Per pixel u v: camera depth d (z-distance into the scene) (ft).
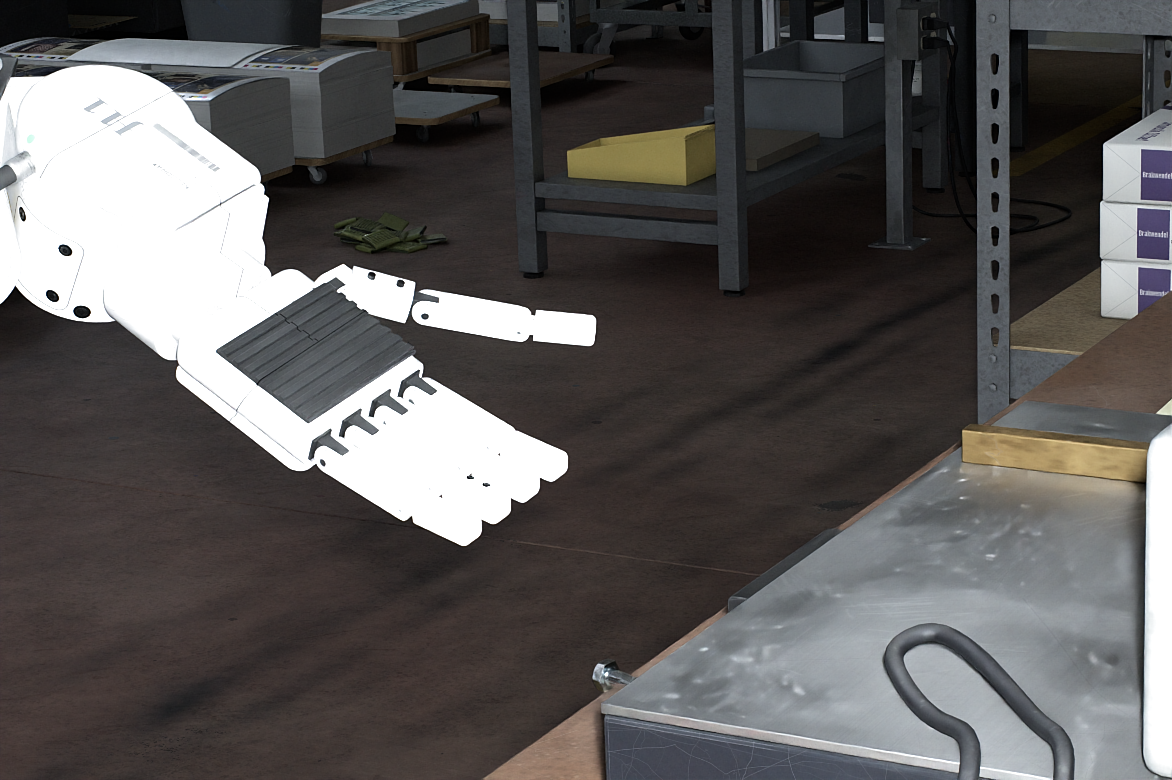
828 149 20.198
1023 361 10.905
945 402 16.408
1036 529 4.146
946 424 15.990
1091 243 20.052
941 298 18.721
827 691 3.580
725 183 18.786
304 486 15.343
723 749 3.502
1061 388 5.746
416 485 4.226
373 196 22.519
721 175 18.786
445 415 4.362
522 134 19.425
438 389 4.405
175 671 12.791
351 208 22.119
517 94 19.366
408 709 12.255
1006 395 10.963
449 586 13.732
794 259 19.931
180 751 11.908
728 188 18.785
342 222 21.204
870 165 22.938
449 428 4.328
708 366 17.342
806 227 20.879
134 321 4.417
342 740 11.955
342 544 14.393
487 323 4.556
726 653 3.719
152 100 4.475
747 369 17.244
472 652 12.876
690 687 3.611
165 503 15.150
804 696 3.567
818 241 20.433
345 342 4.380
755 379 17.025
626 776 3.580
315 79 22.641
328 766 11.697
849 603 3.880
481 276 19.801
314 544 14.410
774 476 15.196
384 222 21.045
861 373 17.062
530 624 13.192
